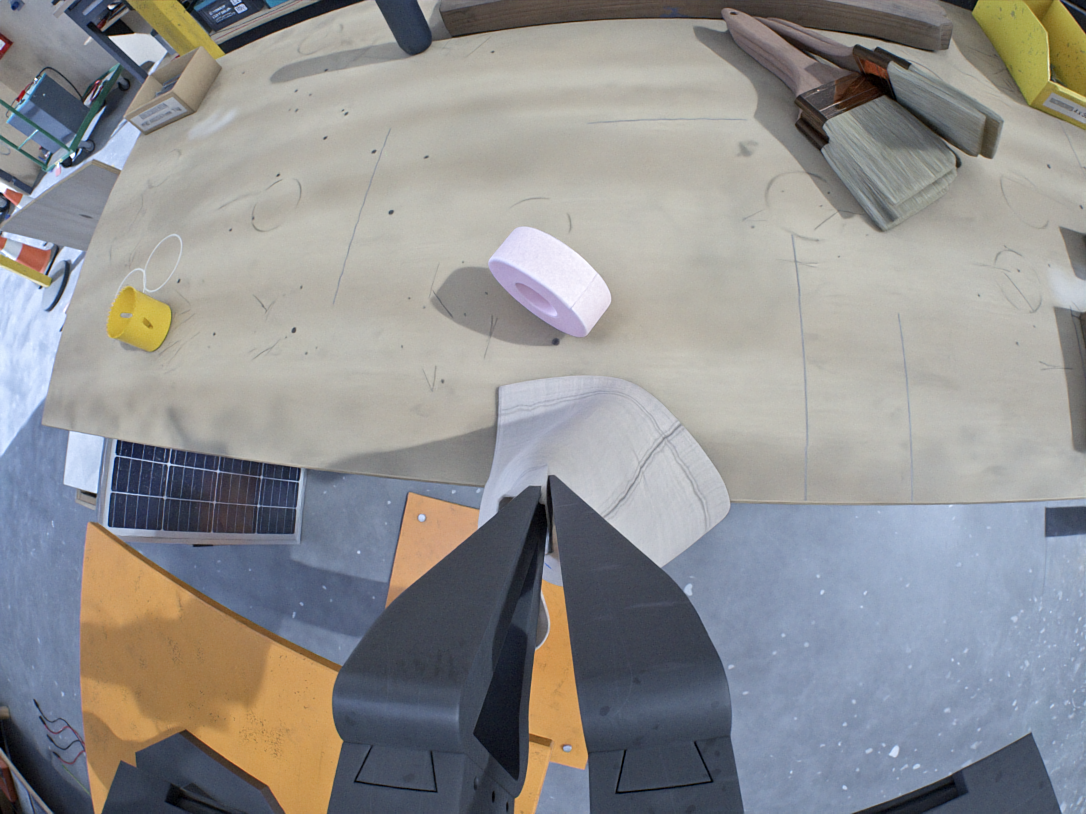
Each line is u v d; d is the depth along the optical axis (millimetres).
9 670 1319
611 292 291
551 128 328
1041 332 227
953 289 248
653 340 280
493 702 86
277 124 398
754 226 283
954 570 810
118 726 253
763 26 287
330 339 323
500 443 277
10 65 1525
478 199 324
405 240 329
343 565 1079
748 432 259
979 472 223
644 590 71
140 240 413
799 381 259
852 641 833
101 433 364
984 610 768
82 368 394
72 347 409
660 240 292
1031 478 212
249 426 323
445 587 79
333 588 1072
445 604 74
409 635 66
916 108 246
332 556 1089
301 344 328
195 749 228
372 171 352
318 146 374
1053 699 644
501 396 286
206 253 376
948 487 226
